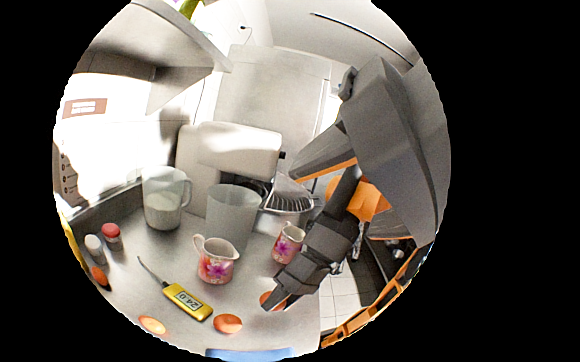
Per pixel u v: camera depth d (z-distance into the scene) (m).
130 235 0.431
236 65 1.139
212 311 0.268
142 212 0.571
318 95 1.093
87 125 0.306
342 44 2.141
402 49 1.188
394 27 0.789
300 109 1.128
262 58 1.105
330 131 0.090
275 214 0.745
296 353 0.139
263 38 2.058
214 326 0.234
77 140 0.275
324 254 0.258
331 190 0.337
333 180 0.345
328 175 2.579
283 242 0.492
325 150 0.082
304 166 0.097
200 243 0.512
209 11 0.682
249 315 0.285
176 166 0.824
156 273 0.338
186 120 0.887
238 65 1.137
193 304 0.267
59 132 0.182
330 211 0.270
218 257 0.355
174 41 0.287
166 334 0.155
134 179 0.581
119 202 0.477
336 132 0.082
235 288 0.367
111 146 0.434
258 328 0.246
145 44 0.284
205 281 0.368
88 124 0.309
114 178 0.469
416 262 0.269
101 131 0.371
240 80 1.154
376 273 1.460
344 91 0.057
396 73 0.052
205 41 0.326
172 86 0.531
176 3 0.264
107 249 0.324
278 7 1.634
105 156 0.413
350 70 0.062
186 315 0.244
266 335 0.224
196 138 0.781
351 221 0.271
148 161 0.653
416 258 0.285
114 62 0.328
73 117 0.237
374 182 0.053
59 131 0.181
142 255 0.377
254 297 0.345
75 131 0.259
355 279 1.432
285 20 1.965
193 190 0.826
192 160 0.802
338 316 0.920
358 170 0.282
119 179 0.496
